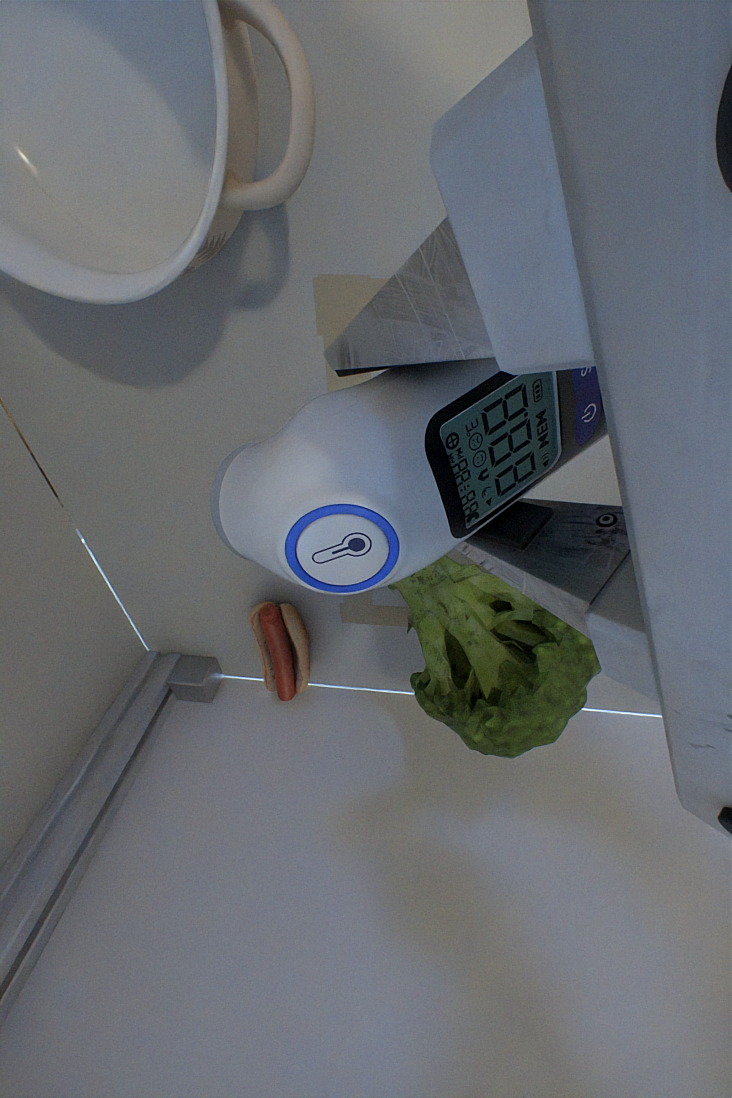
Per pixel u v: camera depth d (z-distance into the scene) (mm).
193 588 371
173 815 354
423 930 299
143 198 187
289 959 286
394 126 171
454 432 67
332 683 452
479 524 80
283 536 65
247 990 274
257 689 451
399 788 374
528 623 255
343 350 71
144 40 156
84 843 325
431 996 273
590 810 362
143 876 321
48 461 297
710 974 283
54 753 332
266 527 67
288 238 199
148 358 242
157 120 170
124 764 360
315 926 300
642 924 303
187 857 331
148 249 195
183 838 341
